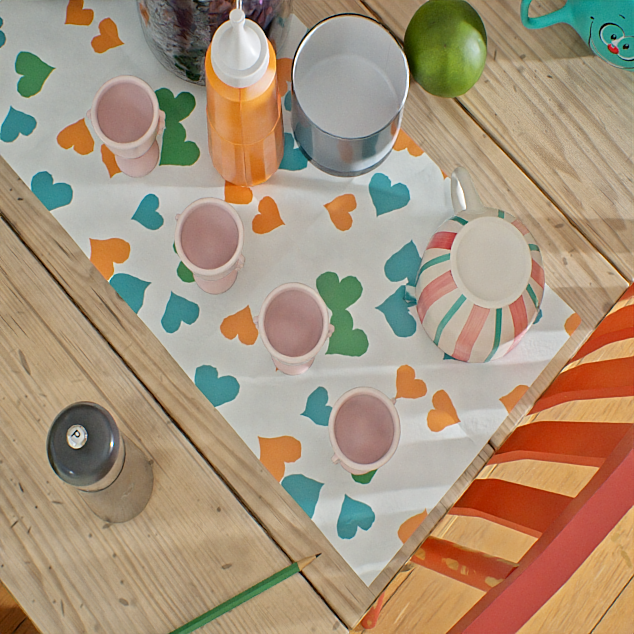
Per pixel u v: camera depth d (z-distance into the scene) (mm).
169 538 834
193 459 849
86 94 917
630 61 881
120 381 862
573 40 943
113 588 824
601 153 919
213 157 874
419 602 1563
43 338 868
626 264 897
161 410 857
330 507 842
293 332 845
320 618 823
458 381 868
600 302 888
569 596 1571
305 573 831
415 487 848
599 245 900
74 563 828
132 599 823
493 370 872
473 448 856
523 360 874
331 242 891
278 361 859
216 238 856
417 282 864
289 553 834
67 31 929
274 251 888
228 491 844
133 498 790
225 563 831
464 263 815
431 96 927
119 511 794
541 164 915
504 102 928
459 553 870
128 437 786
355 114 909
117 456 692
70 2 936
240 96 767
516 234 818
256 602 825
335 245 891
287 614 823
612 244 900
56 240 887
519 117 925
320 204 899
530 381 870
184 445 851
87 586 824
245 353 869
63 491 840
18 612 1543
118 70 922
